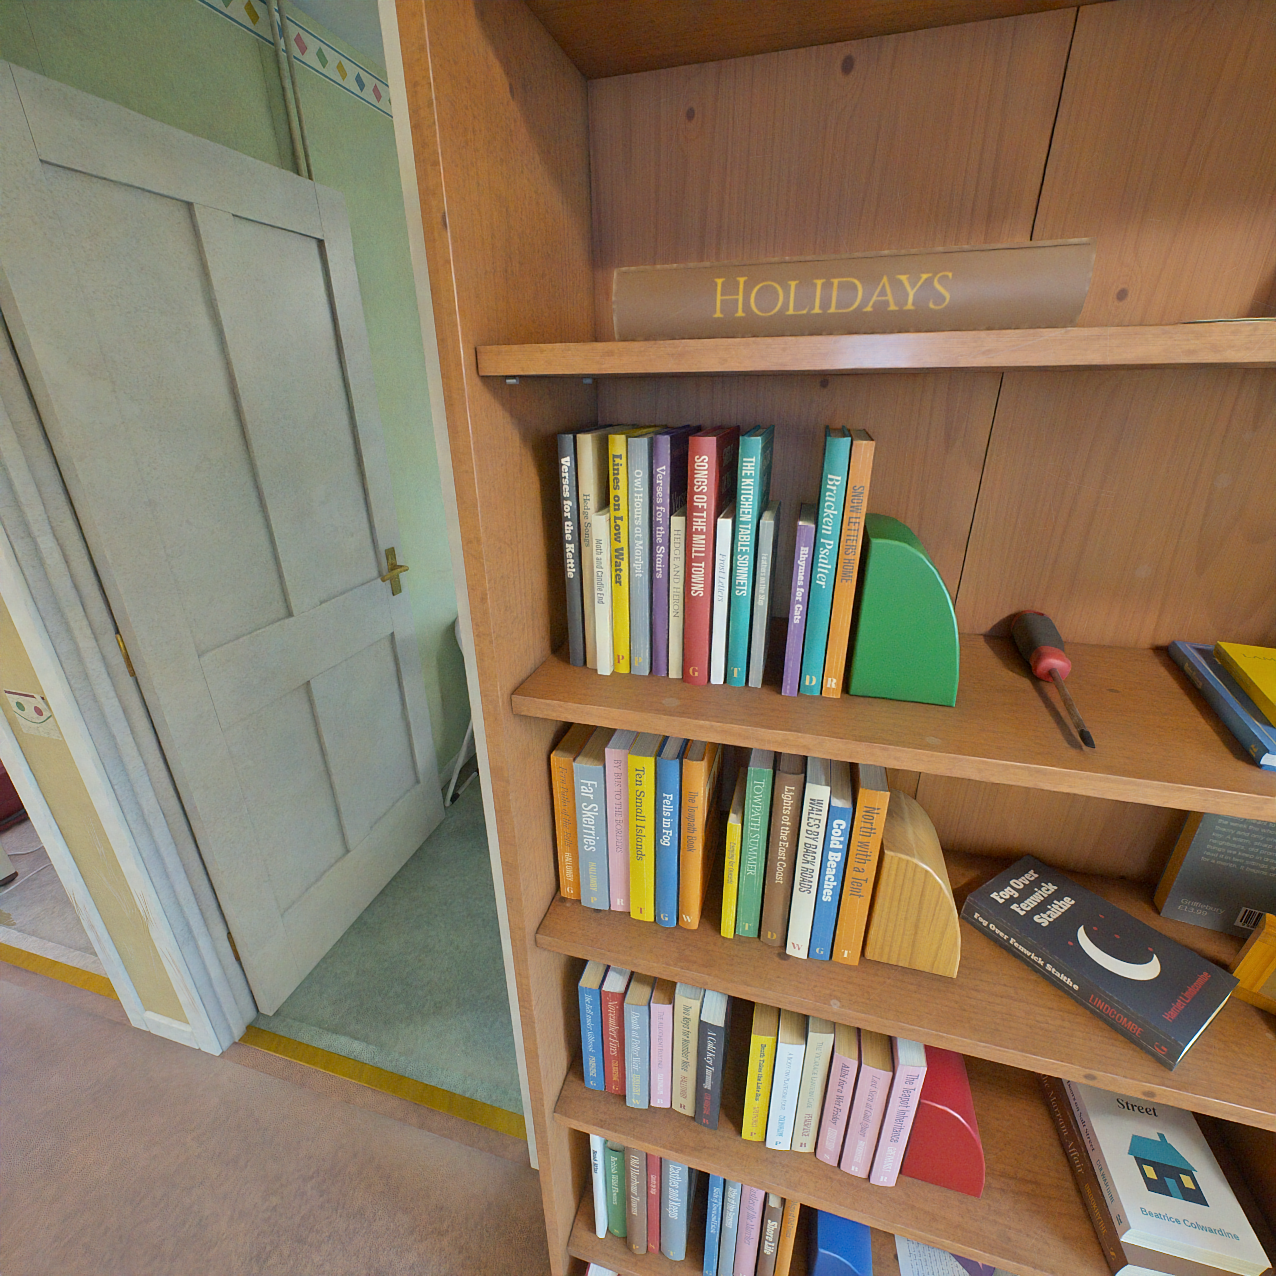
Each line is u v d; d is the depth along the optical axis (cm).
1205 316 47.5
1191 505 52.4
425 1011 162.1
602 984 68.7
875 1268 81.5
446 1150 132.6
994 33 44.9
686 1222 80.0
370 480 176.2
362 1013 161.8
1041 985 55.0
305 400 153.0
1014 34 44.6
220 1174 129.0
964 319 32.5
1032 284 30.9
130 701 122.7
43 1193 126.3
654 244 56.2
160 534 122.1
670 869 58.5
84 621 112.3
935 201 49.5
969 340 32.6
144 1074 148.0
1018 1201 63.9
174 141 116.0
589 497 48.8
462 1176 128.2
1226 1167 66.4
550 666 55.3
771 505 51.8
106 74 115.8
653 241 56.2
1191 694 49.0
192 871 139.4
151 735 127.4
